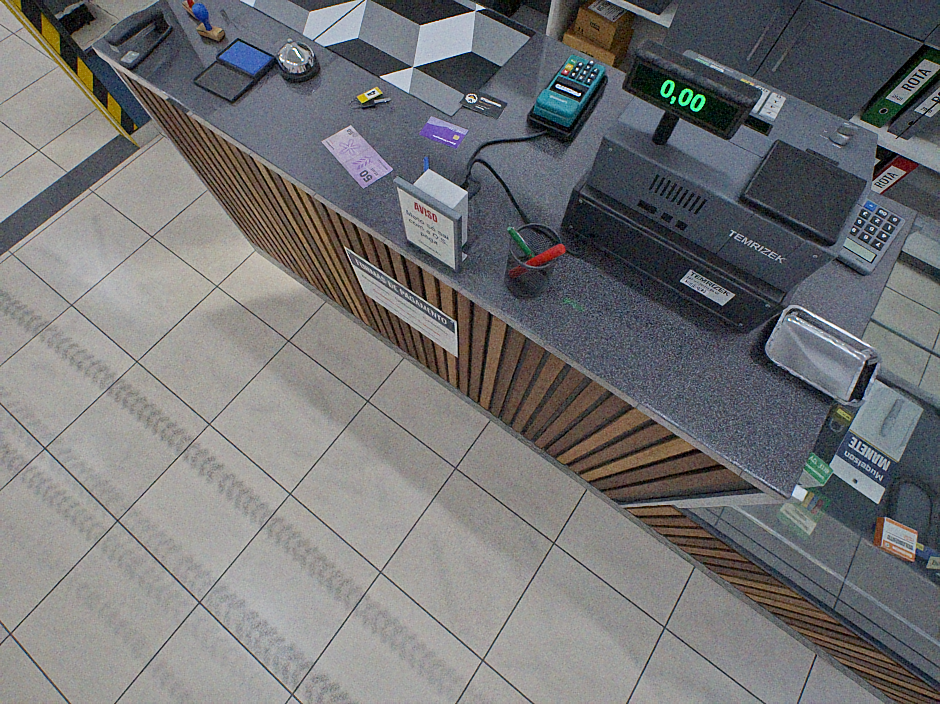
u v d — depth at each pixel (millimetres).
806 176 573
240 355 1692
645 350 714
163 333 1725
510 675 1325
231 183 1176
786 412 678
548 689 1312
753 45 1528
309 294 1787
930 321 1745
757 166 595
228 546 1452
